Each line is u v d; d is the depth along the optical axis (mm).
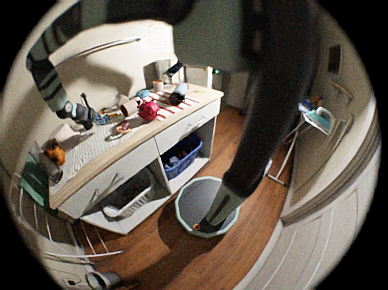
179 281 510
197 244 781
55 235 335
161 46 816
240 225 871
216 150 1573
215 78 2031
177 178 1222
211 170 1350
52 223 406
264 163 217
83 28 68
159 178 995
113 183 439
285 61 98
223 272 555
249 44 143
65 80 411
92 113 376
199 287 457
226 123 2022
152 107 525
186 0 89
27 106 208
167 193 1098
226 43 124
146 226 896
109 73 647
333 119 400
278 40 86
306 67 82
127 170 525
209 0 80
